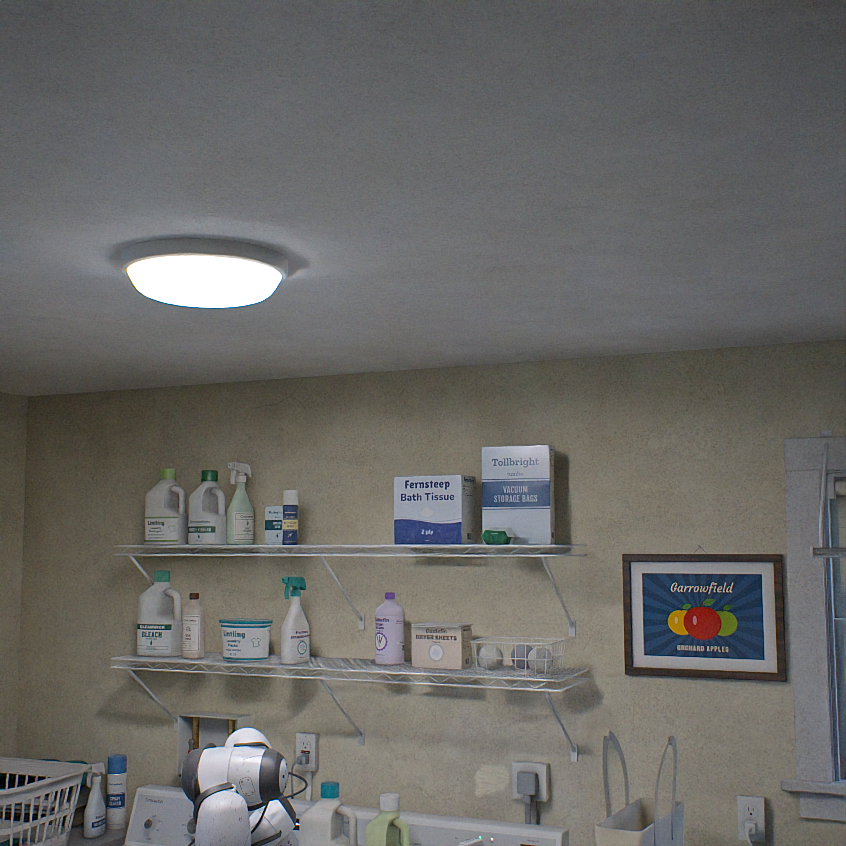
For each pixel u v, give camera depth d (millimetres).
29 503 4173
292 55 1269
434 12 1166
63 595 4068
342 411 3680
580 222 1938
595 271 2291
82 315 2720
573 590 3312
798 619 3036
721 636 3122
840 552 2703
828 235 2026
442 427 3531
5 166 1640
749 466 3144
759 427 3143
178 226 1955
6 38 1224
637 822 2930
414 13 1169
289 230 1982
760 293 2501
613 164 1640
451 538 3271
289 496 3463
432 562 3501
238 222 1932
